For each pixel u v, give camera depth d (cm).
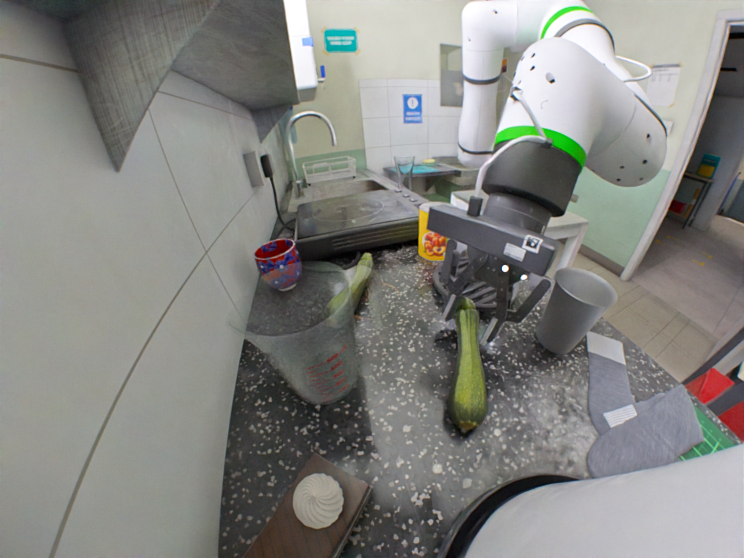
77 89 8.1
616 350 23.1
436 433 19.9
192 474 13.4
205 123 28.7
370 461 18.3
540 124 16.8
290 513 12.2
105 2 6.2
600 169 21.3
